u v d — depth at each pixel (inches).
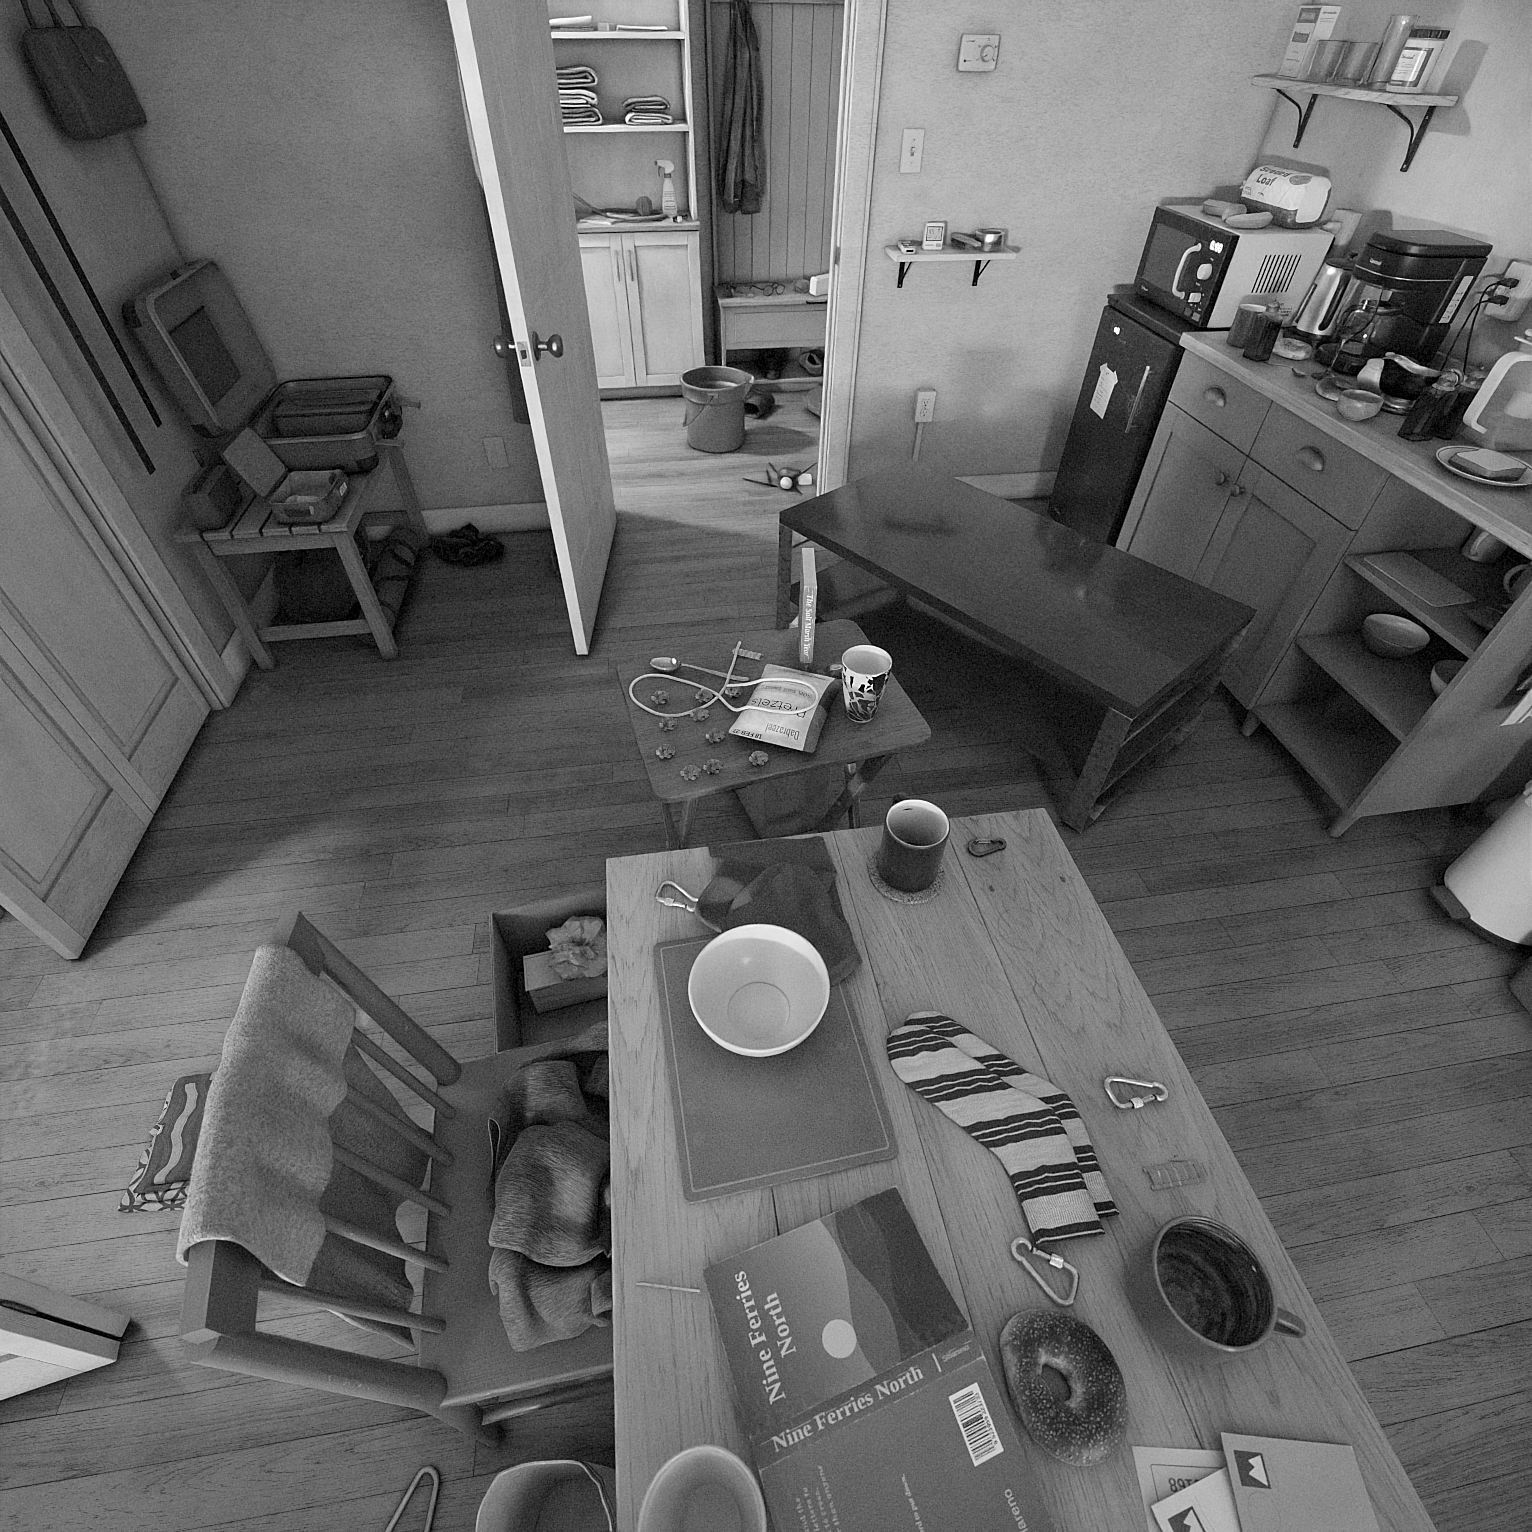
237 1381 47.52
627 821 80.55
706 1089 31.69
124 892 73.49
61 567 70.63
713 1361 25.51
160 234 88.85
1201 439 90.54
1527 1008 66.02
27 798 64.32
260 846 77.66
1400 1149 58.00
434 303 100.69
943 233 104.20
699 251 146.36
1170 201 105.56
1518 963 69.47
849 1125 30.73
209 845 77.68
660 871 39.86
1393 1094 60.97
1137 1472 23.58
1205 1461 23.74
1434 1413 46.89
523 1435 45.95
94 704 73.15
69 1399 46.70
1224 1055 63.20
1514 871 67.25
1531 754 73.74
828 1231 27.93
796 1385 24.22
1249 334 85.35
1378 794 74.37
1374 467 69.15
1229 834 80.09
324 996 32.21
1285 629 81.21
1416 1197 55.63
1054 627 76.00
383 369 105.14
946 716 92.82
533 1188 35.84
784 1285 26.69
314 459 91.99
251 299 97.18
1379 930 71.89
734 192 148.94
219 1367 22.60
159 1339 48.95
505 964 62.74
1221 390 86.42
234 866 75.85
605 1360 34.39
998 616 77.25
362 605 93.85
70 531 72.45
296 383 103.06
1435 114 79.97
